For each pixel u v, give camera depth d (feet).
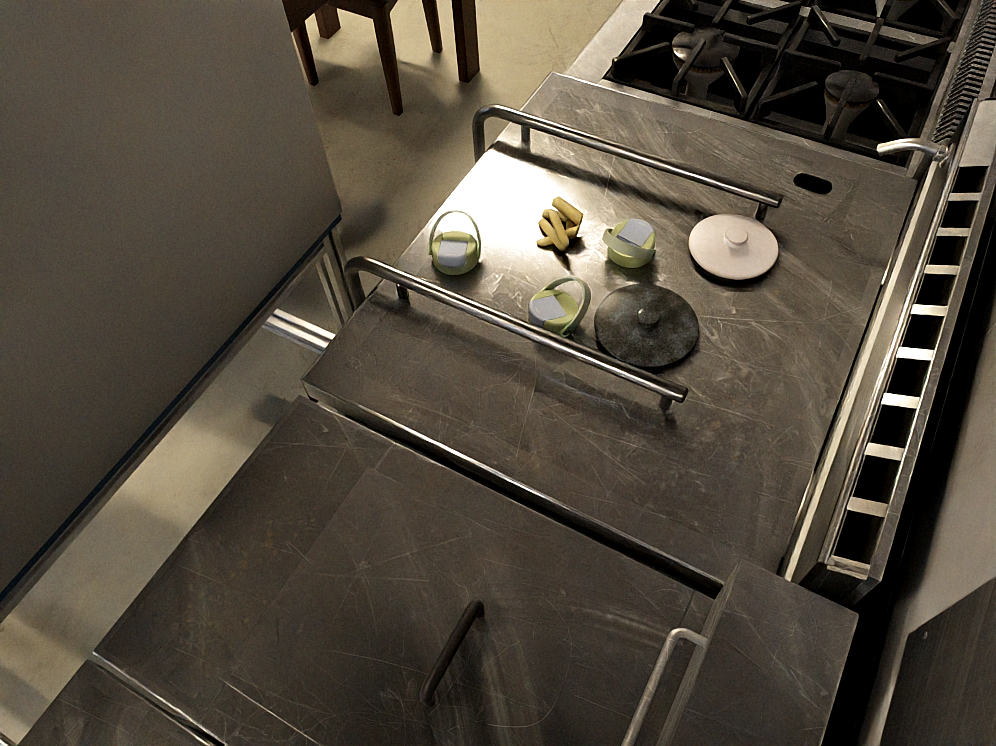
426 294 3.658
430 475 3.283
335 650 2.881
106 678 2.871
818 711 2.285
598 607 2.928
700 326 3.661
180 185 3.632
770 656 2.378
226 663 2.883
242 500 3.255
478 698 2.765
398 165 8.557
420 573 3.032
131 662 2.900
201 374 4.339
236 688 2.820
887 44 4.896
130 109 3.224
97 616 5.860
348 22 10.163
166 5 3.185
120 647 2.933
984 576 2.030
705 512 3.136
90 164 3.155
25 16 2.694
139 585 5.983
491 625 2.907
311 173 4.494
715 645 2.403
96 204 3.256
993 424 2.482
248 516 3.213
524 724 2.710
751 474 3.221
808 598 2.472
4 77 2.711
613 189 4.203
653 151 4.360
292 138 4.222
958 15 4.989
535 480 3.248
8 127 2.792
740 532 3.082
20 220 2.975
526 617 2.919
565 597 2.955
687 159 4.311
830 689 2.318
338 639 2.903
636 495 3.191
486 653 2.851
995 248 3.501
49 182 3.022
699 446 3.305
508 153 4.403
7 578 3.617
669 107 4.569
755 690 2.325
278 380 7.009
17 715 5.485
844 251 3.883
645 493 3.194
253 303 4.480
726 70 4.629
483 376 3.554
